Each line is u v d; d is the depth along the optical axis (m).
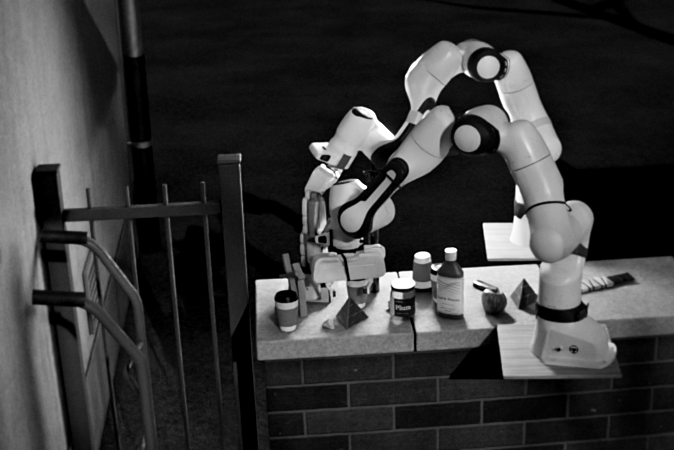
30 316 3.308
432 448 3.487
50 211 3.493
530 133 2.979
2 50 3.112
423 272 3.532
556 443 3.511
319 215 3.450
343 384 3.389
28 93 3.443
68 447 3.742
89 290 4.294
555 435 3.500
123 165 5.672
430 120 3.068
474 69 3.528
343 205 3.184
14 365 3.062
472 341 3.334
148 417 2.864
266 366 3.352
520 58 3.616
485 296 3.384
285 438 3.441
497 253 3.781
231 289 3.621
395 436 3.463
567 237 2.949
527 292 3.445
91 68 4.755
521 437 3.494
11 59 3.223
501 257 3.750
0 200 3.012
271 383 3.373
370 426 3.445
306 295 3.493
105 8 5.265
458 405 3.440
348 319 3.351
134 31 5.643
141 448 3.152
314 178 3.551
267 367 3.354
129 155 5.941
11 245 3.115
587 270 3.661
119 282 3.102
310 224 3.412
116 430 3.798
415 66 3.584
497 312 3.390
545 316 3.089
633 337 3.399
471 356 3.385
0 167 3.031
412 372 3.390
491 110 3.040
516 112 3.660
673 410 3.499
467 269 3.699
